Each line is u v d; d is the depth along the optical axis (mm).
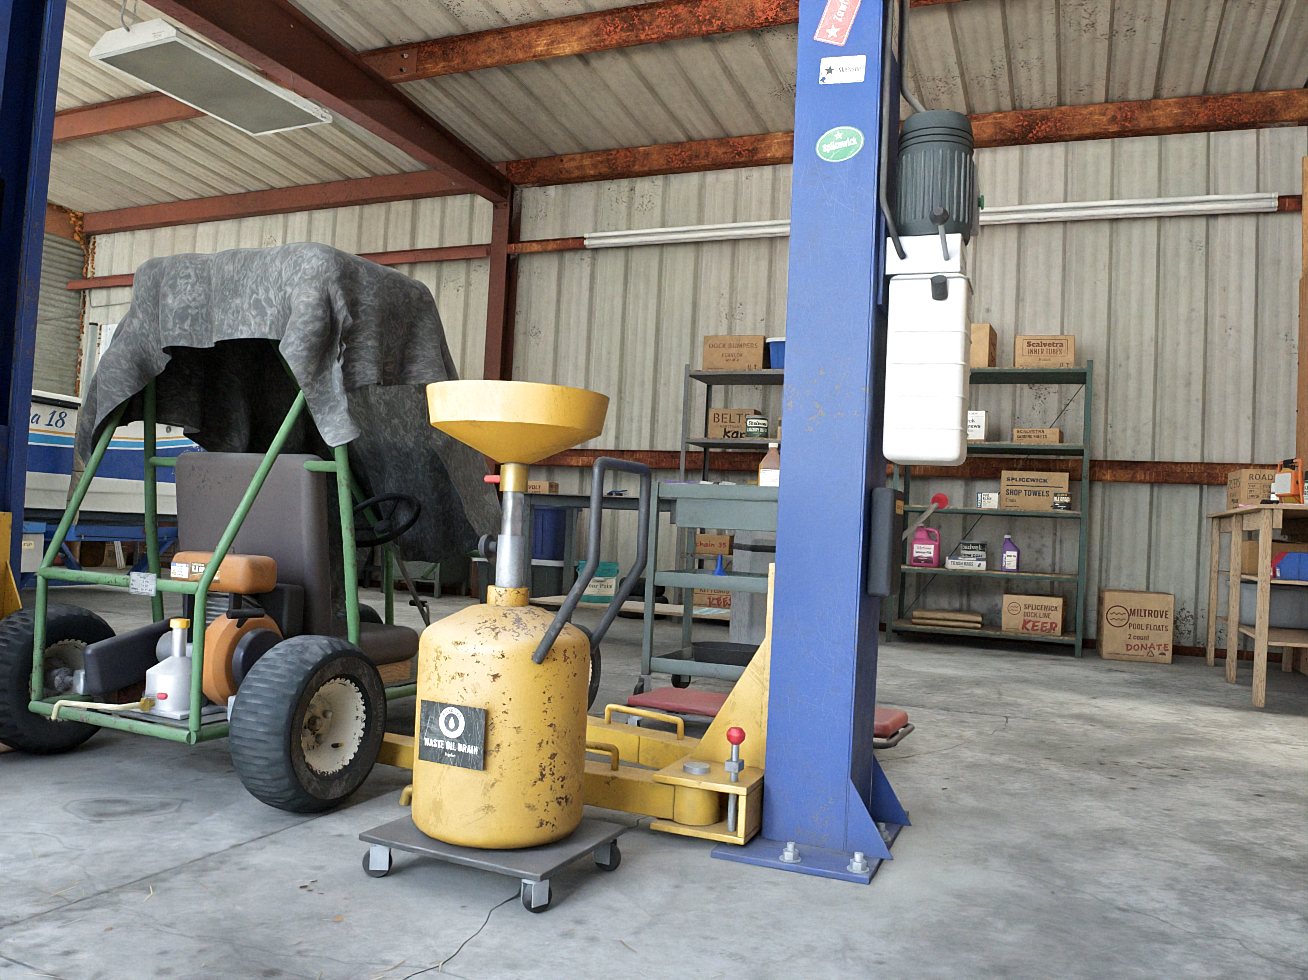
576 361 8306
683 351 7945
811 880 1983
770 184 7721
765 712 2273
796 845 2154
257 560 2380
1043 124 6823
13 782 2316
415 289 2761
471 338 8703
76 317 10568
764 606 4316
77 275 10539
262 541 2622
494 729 1779
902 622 6675
